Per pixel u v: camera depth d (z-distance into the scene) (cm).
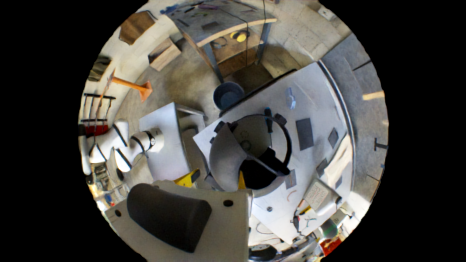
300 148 46.8
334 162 44.9
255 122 47.4
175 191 6.9
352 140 45.4
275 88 46.2
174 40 124.2
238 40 73.7
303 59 59.5
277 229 49.8
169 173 66.3
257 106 47.1
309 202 39.6
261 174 38.0
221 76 108.0
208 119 135.1
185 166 65.2
